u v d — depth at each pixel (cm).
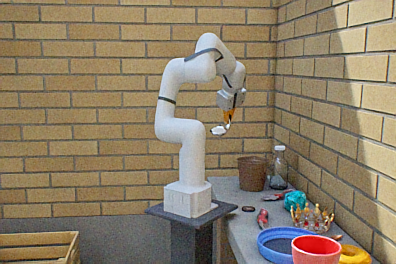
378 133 101.9
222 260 170.9
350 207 117.1
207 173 194.7
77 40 178.4
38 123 183.2
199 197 120.8
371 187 105.5
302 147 154.9
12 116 181.5
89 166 188.8
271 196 148.0
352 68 114.6
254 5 182.5
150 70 183.4
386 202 98.7
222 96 151.0
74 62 179.7
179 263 128.9
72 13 175.9
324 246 93.3
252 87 189.2
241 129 192.3
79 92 182.6
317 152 140.4
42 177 187.6
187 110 188.3
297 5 158.1
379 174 102.1
